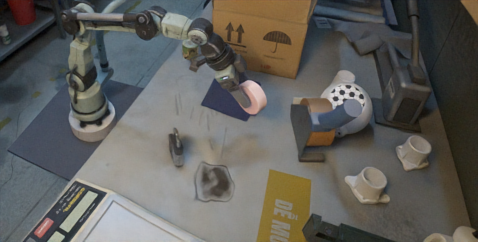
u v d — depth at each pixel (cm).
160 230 45.1
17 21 249.4
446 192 49.7
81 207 51.9
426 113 66.4
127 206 49.0
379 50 85.8
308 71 86.3
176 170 64.6
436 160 55.7
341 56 89.8
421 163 54.6
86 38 77.6
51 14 262.7
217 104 79.5
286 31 78.8
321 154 61.3
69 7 279.4
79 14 65.7
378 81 78.4
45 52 252.6
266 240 49.2
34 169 157.2
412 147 54.9
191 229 52.9
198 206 56.8
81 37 78.4
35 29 243.8
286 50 81.4
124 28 65.6
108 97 104.7
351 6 114.8
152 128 75.7
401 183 53.3
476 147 49.3
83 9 72.6
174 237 43.9
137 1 314.1
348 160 60.1
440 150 57.5
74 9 73.1
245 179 60.6
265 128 71.3
